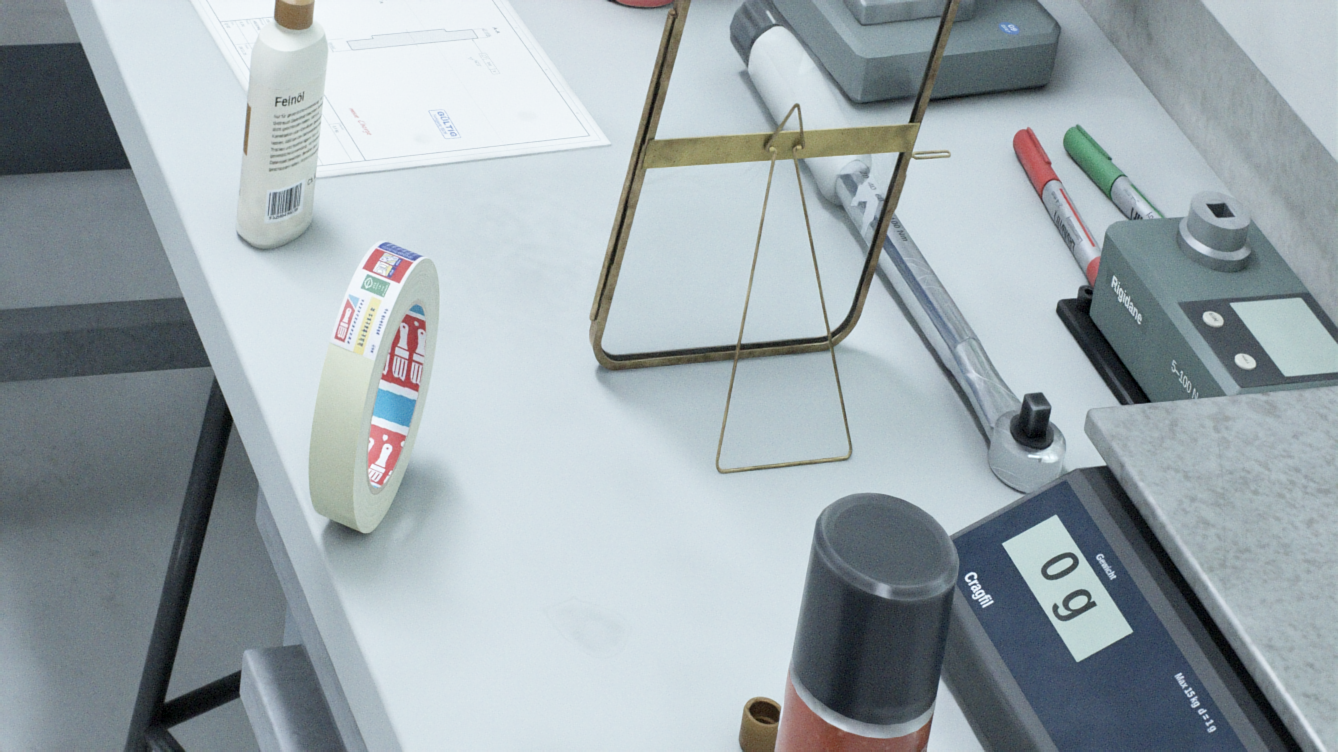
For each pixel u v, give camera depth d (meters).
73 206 3.626
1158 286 1.999
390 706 1.690
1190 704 1.697
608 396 1.929
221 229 1.983
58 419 3.338
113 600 3.145
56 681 3.044
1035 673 1.731
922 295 2.026
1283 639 1.697
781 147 1.891
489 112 2.137
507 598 1.773
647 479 1.876
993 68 2.263
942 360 2.009
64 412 3.348
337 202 2.028
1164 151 2.267
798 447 1.926
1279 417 1.852
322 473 1.740
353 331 1.727
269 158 1.950
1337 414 1.866
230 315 1.919
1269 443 1.831
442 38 2.197
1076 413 2.007
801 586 1.828
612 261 1.900
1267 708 1.694
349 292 1.736
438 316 1.820
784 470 1.907
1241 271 2.027
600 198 2.088
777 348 1.990
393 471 1.803
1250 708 1.691
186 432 3.361
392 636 1.731
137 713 2.668
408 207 2.039
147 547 3.213
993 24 2.274
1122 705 1.705
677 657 1.762
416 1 2.227
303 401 1.870
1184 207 2.216
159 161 2.028
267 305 1.933
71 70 3.626
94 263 3.552
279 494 1.836
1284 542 1.762
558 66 2.200
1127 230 2.038
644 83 2.204
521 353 1.945
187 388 3.417
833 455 1.927
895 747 1.457
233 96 2.097
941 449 1.952
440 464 1.850
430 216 2.036
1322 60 2.065
